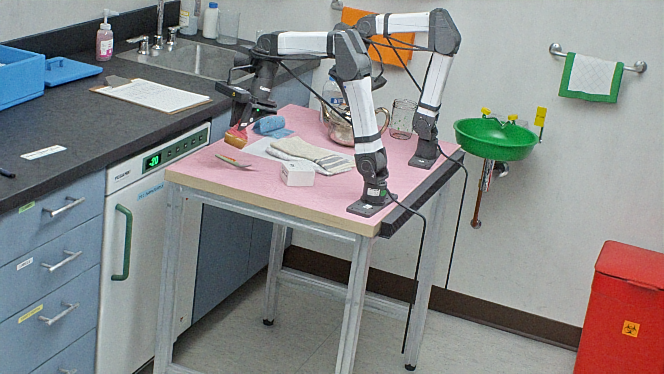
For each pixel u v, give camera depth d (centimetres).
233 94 278.4
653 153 367.5
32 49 336.3
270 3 406.6
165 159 308.2
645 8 355.0
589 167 377.4
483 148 351.7
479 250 402.4
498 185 392.3
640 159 369.8
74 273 276.8
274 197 277.3
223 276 372.7
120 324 307.4
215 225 355.1
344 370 284.3
